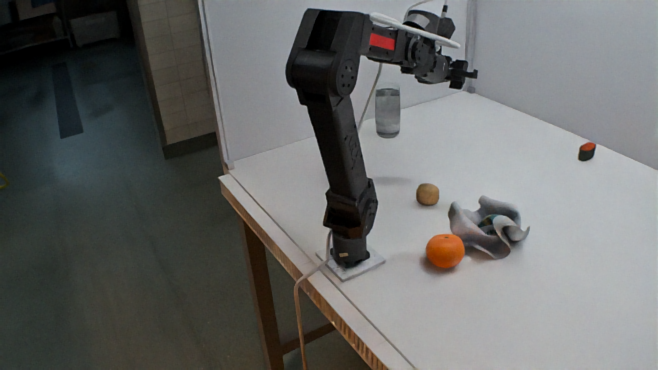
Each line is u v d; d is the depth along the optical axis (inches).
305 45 27.00
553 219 38.58
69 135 148.05
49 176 125.21
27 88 195.64
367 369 68.81
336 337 74.35
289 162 49.48
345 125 29.00
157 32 114.00
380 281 33.96
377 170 47.05
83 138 144.91
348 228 33.81
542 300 31.14
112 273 89.99
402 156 49.13
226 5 43.46
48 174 126.25
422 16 35.83
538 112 54.83
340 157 30.20
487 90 60.67
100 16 247.55
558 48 49.75
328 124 28.63
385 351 28.85
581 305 30.39
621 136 46.42
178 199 111.31
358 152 31.07
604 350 27.08
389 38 31.14
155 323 78.60
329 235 35.61
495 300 31.55
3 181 124.69
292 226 40.15
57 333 77.01
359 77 54.28
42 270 91.46
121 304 82.71
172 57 118.36
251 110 49.20
